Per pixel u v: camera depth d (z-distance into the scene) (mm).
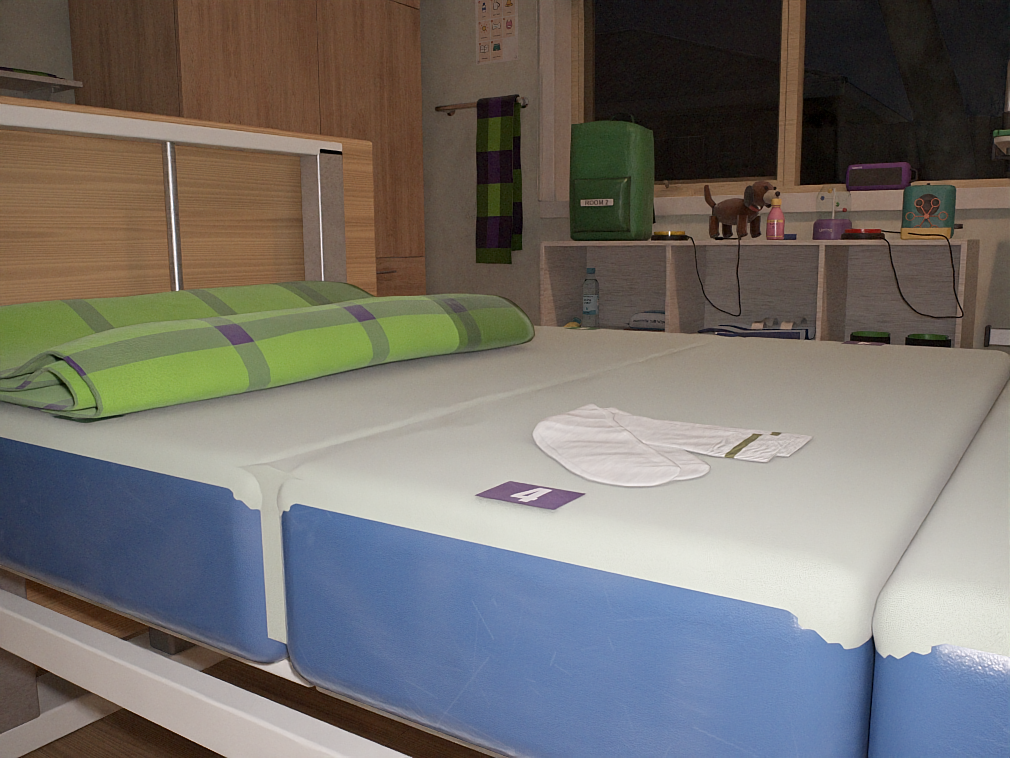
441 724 495
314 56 3201
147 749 1305
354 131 3404
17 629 739
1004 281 2734
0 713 1085
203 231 1351
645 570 413
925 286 2820
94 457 656
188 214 1326
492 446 596
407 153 3673
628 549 421
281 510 549
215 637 600
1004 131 2039
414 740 1329
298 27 3126
